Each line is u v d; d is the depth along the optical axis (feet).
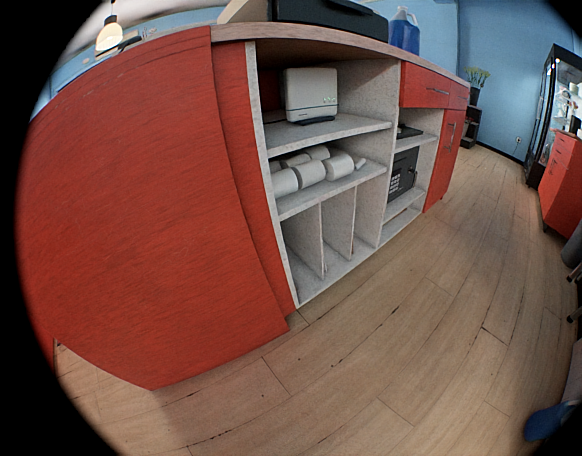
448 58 7.951
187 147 0.783
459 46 7.181
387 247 3.474
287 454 1.070
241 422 1.327
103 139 0.461
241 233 1.236
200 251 1.101
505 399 1.115
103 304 0.705
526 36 3.395
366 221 2.941
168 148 0.722
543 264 2.676
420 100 1.891
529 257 2.911
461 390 1.466
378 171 2.146
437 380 1.660
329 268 2.782
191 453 0.783
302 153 2.089
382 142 2.121
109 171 0.549
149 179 0.722
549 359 1.196
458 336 2.065
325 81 1.628
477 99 7.798
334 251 3.032
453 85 2.309
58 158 0.281
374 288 2.833
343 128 1.598
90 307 0.621
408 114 3.064
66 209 0.400
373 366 1.938
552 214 3.073
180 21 7.660
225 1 8.261
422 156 3.256
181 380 1.563
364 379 1.818
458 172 6.097
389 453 1.031
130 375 1.007
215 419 1.285
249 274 1.453
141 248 0.825
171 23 7.246
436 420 1.248
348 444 1.185
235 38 0.629
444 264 3.082
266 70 2.452
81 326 0.553
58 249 0.385
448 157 3.441
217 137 0.856
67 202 0.398
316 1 0.763
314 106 1.720
